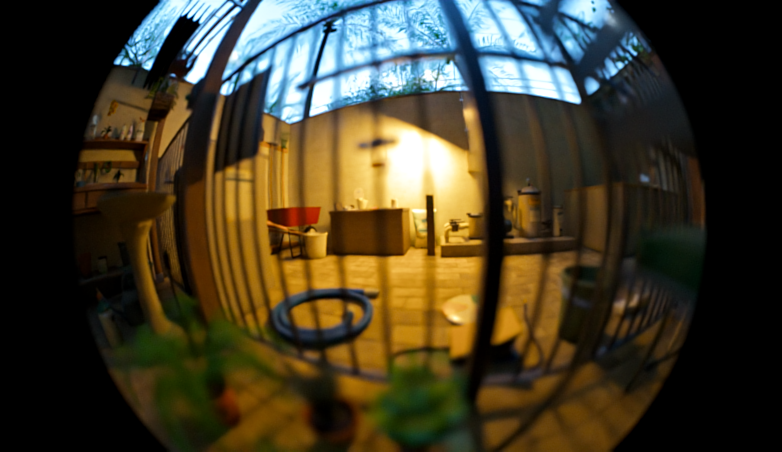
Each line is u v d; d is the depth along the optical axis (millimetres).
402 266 1802
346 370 465
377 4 355
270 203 2841
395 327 818
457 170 2536
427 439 148
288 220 2136
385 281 405
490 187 321
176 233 767
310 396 224
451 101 2450
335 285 1366
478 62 296
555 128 2059
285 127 3050
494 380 363
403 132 2670
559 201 2168
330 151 2979
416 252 2351
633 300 378
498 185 317
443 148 2554
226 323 322
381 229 397
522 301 881
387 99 2666
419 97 354
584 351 127
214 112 559
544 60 267
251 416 256
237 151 502
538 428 184
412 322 852
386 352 421
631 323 218
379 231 399
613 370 187
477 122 315
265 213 1041
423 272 1592
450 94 2440
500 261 326
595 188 1391
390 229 2219
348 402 314
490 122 309
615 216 113
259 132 491
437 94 2487
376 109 379
